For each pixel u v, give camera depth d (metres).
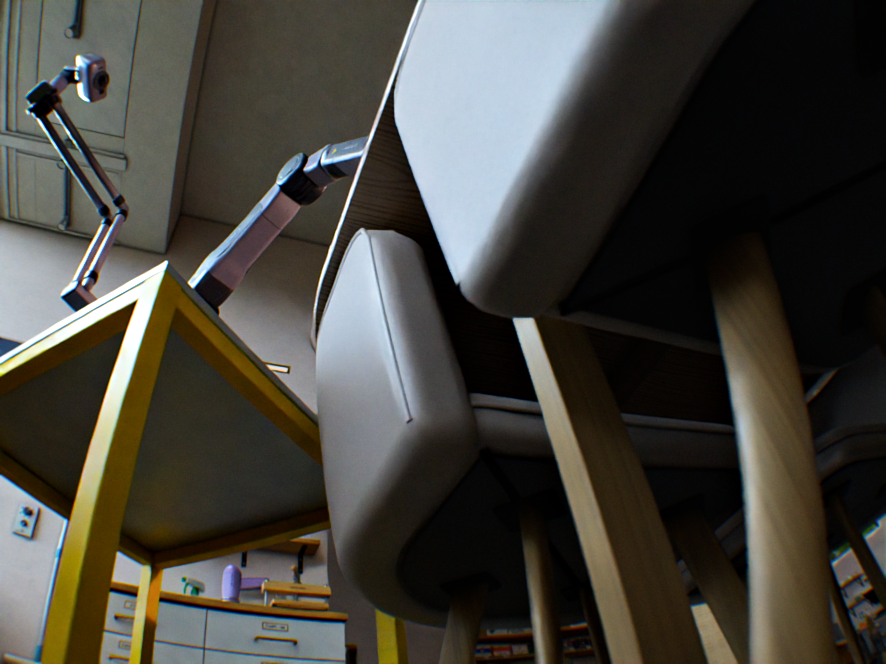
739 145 0.311
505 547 0.582
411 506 0.501
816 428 1.000
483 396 0.499
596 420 0.375
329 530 6.145
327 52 3.375
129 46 2.789
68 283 3.115
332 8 3.220
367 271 0.608
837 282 0.390
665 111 0.294
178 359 0.768
